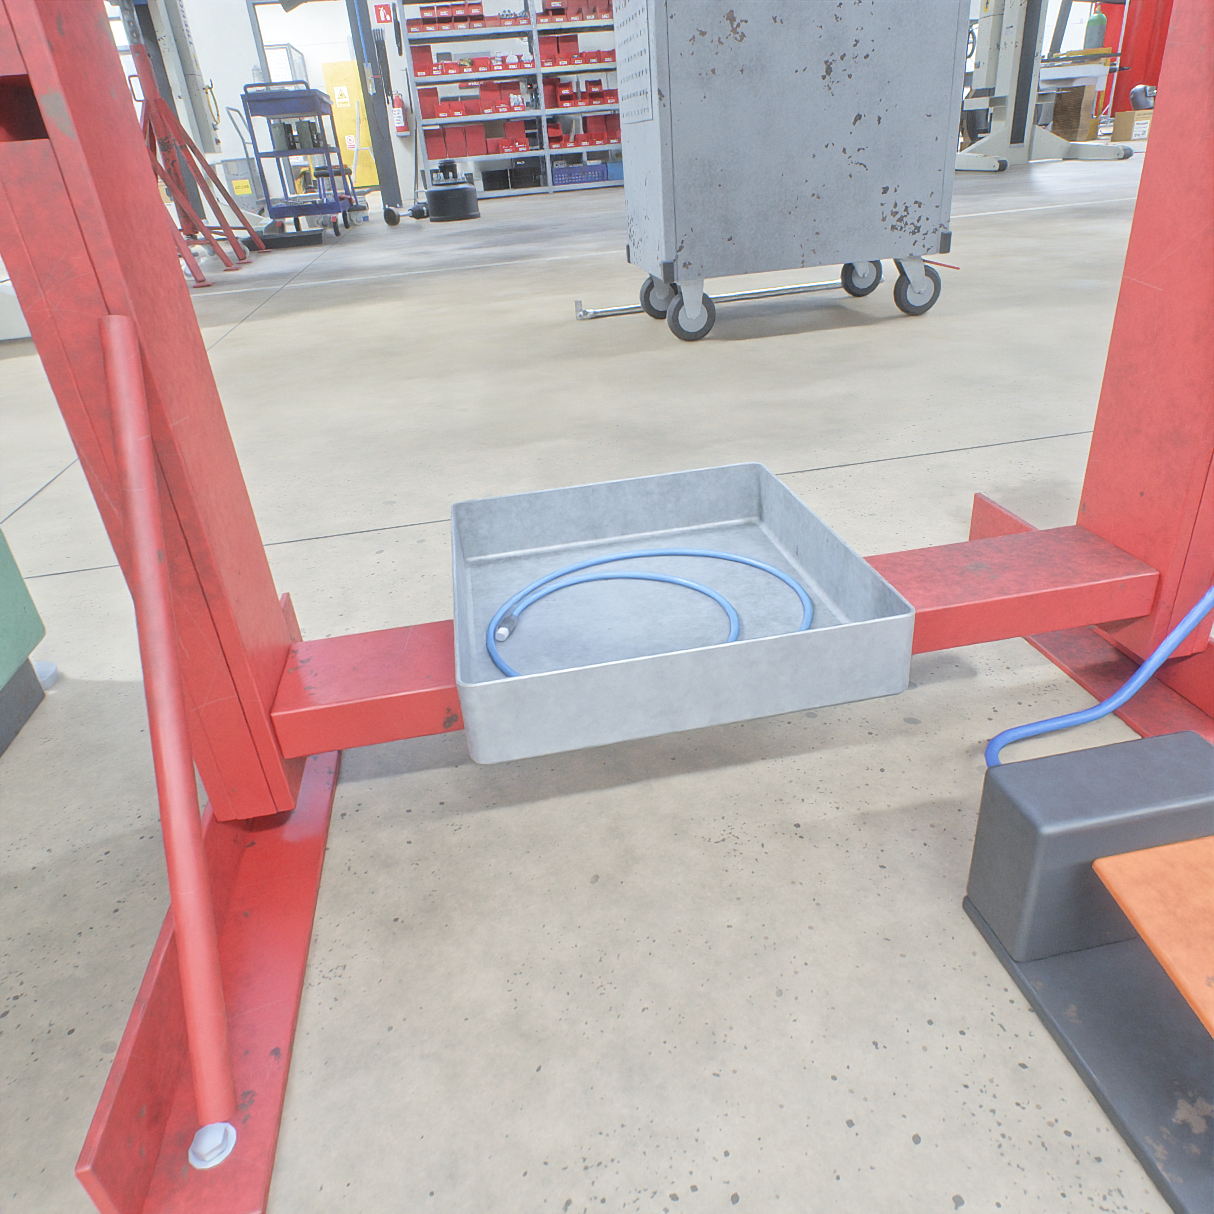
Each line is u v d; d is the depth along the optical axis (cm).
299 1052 51.8
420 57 902.3
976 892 54.9
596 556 76.5
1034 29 721.9
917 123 201.0
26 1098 50.5
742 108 193.2
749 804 67.7
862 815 65.7
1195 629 69.5
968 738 72.8
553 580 72.9
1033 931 50.3
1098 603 67.2
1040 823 47.3
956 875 59.9
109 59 47.9
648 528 79.3
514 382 196.2
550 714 50.8
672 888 60.8
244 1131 46.9
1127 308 66.3
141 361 47.1
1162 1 1008.1
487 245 486.6
